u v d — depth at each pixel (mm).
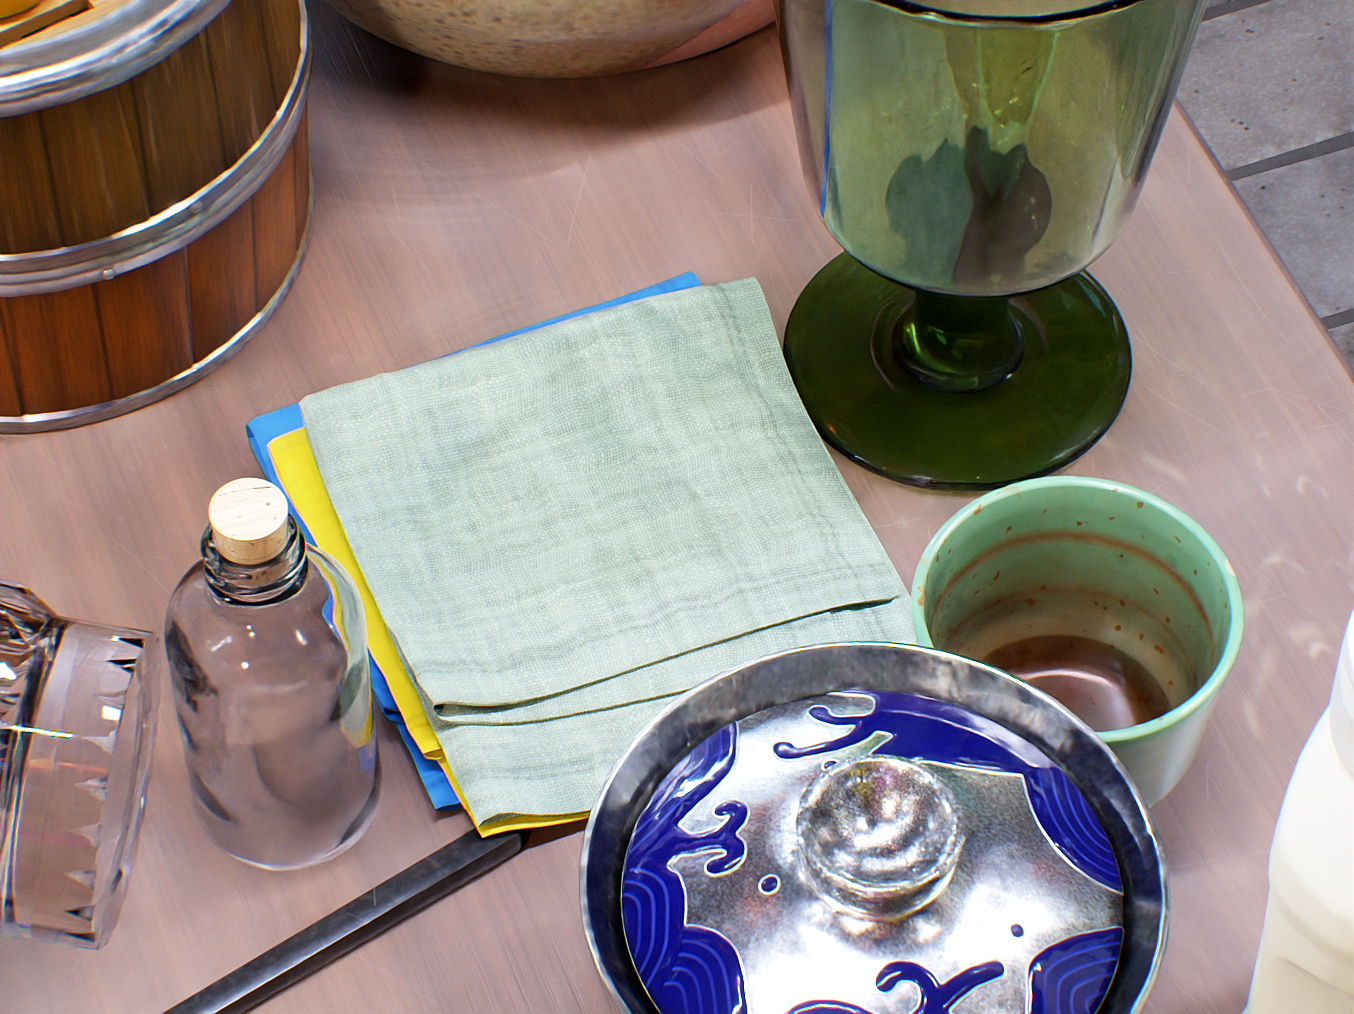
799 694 783
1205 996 811
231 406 907
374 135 960
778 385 899
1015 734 776
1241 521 886
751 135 959
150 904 825
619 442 883
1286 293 928
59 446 900
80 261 857
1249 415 905
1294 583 876
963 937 736
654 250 937
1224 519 887
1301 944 716
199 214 867
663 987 738
